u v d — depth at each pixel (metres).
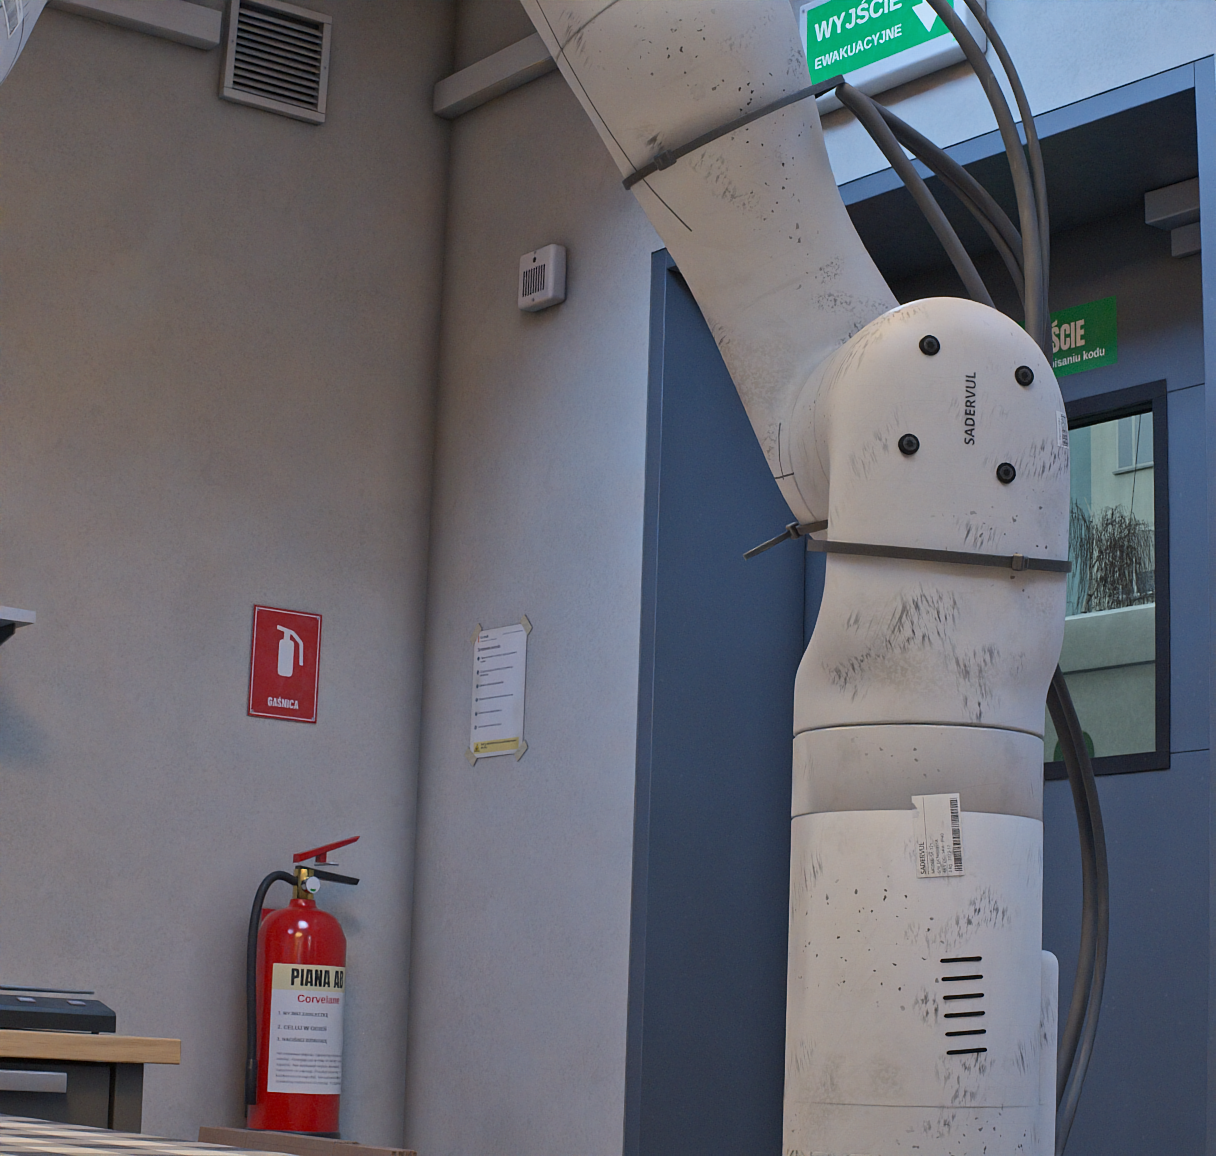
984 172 3.315
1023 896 0.856
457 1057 3.944
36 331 3.818
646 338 3.808
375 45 4.289
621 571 3.775
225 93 4.063
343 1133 3.970
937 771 0.849
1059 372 3.508
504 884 3.906
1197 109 2.966
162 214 3.984
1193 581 3.255
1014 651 0.865
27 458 3.782
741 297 0.938
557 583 3.905
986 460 0.871
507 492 4.054
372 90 4.273
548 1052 3.751
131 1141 1.350
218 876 3.894
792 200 0.934
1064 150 3.217
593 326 3.926
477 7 4.353
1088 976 0.963
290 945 3.787
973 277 0.932
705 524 3.779
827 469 0.892
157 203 3.981
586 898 3.730
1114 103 3.081
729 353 0.945
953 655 0.857
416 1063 4.036
